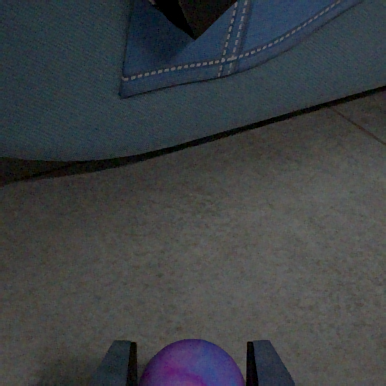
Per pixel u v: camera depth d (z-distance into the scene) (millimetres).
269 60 457
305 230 429
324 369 350
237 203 444
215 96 445
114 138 418
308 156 490
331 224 436
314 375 347
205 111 446
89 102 400
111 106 409
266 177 467
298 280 396
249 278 394
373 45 501
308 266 405
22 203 428
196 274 393
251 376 267
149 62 407
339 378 346
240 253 409
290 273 400
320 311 379
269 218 435
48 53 377
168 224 424
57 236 408
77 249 401
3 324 356
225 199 446
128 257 400
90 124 406
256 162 479
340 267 407
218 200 445
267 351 277
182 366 264
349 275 402
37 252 397
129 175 457
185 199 443
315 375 347
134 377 272
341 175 475
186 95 433
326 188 463
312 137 508
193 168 469
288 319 373
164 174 461
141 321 364
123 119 416
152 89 415
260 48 445
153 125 429
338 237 427
